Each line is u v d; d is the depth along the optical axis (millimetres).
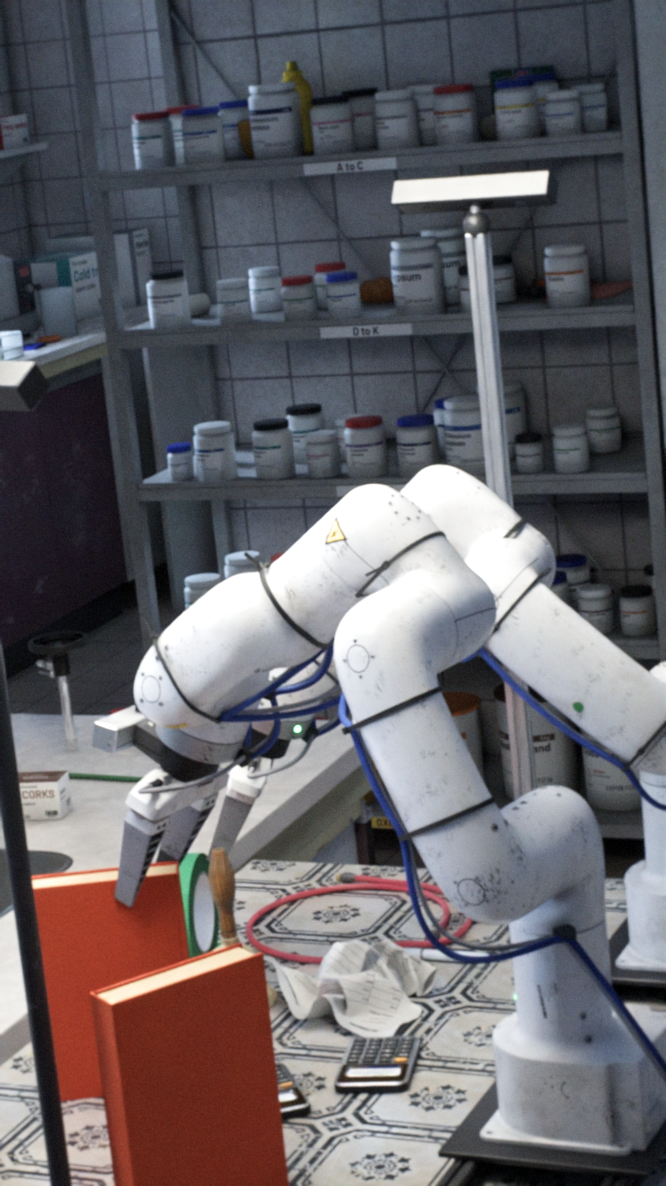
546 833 2038
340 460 5605
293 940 2696
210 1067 2091
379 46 5541
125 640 7839
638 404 5509
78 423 7817
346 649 2014
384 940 2523
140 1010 2047
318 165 5187
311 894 2816
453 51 5478
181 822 2341
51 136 8664
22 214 8743
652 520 5090
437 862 2011
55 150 8672
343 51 5577
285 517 5918
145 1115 2063
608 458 5314
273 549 5952
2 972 2726
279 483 5403
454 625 2051
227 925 2520
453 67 5487
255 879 2892
